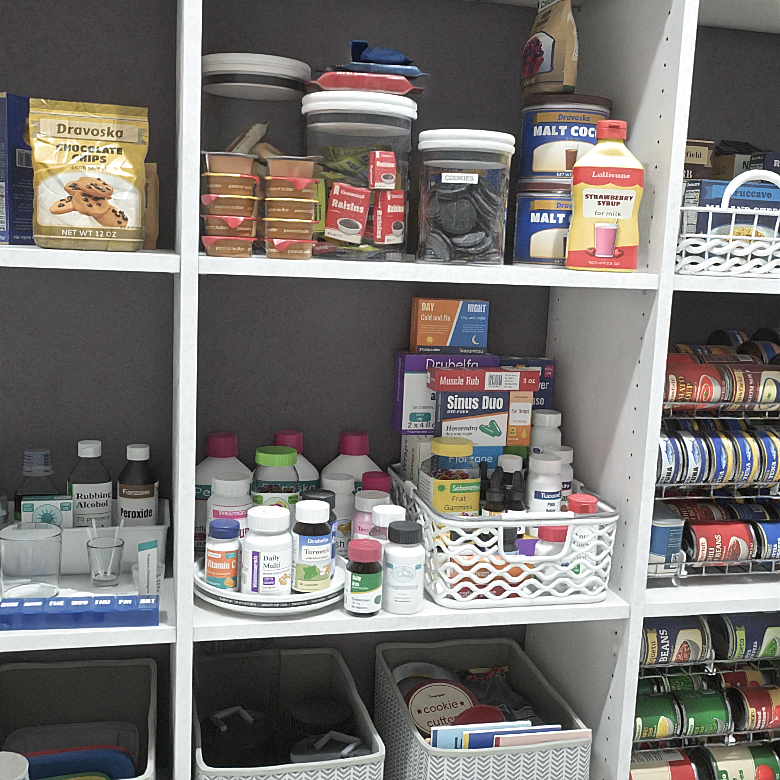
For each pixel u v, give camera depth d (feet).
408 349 5.110
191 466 3.765
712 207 4.176
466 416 4.746
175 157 4.640
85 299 4.688
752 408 4.549
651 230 4.183
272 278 4.883
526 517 4.158
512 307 5.208
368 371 5.078
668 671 4.989
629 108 4.384
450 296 5.117
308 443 5.065
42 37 4.459
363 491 4.523
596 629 4.670
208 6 4.605
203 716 5.106
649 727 4.642
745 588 4.628
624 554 4.400
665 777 4.723
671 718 4.673
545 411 4.898
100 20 4.505
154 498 4.668
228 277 4.831
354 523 4.451
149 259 3.616
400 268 3.847
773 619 4.771
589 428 4.759
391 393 5.127
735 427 4.840
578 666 4.863
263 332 4.916
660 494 5.027
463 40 4.915
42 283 4.631
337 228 4.010
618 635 4.451
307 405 5.031
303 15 4.713
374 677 5.368
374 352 5.069
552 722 4.863
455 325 4.853
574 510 4.399
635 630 4.354
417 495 4.447
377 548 4.034
